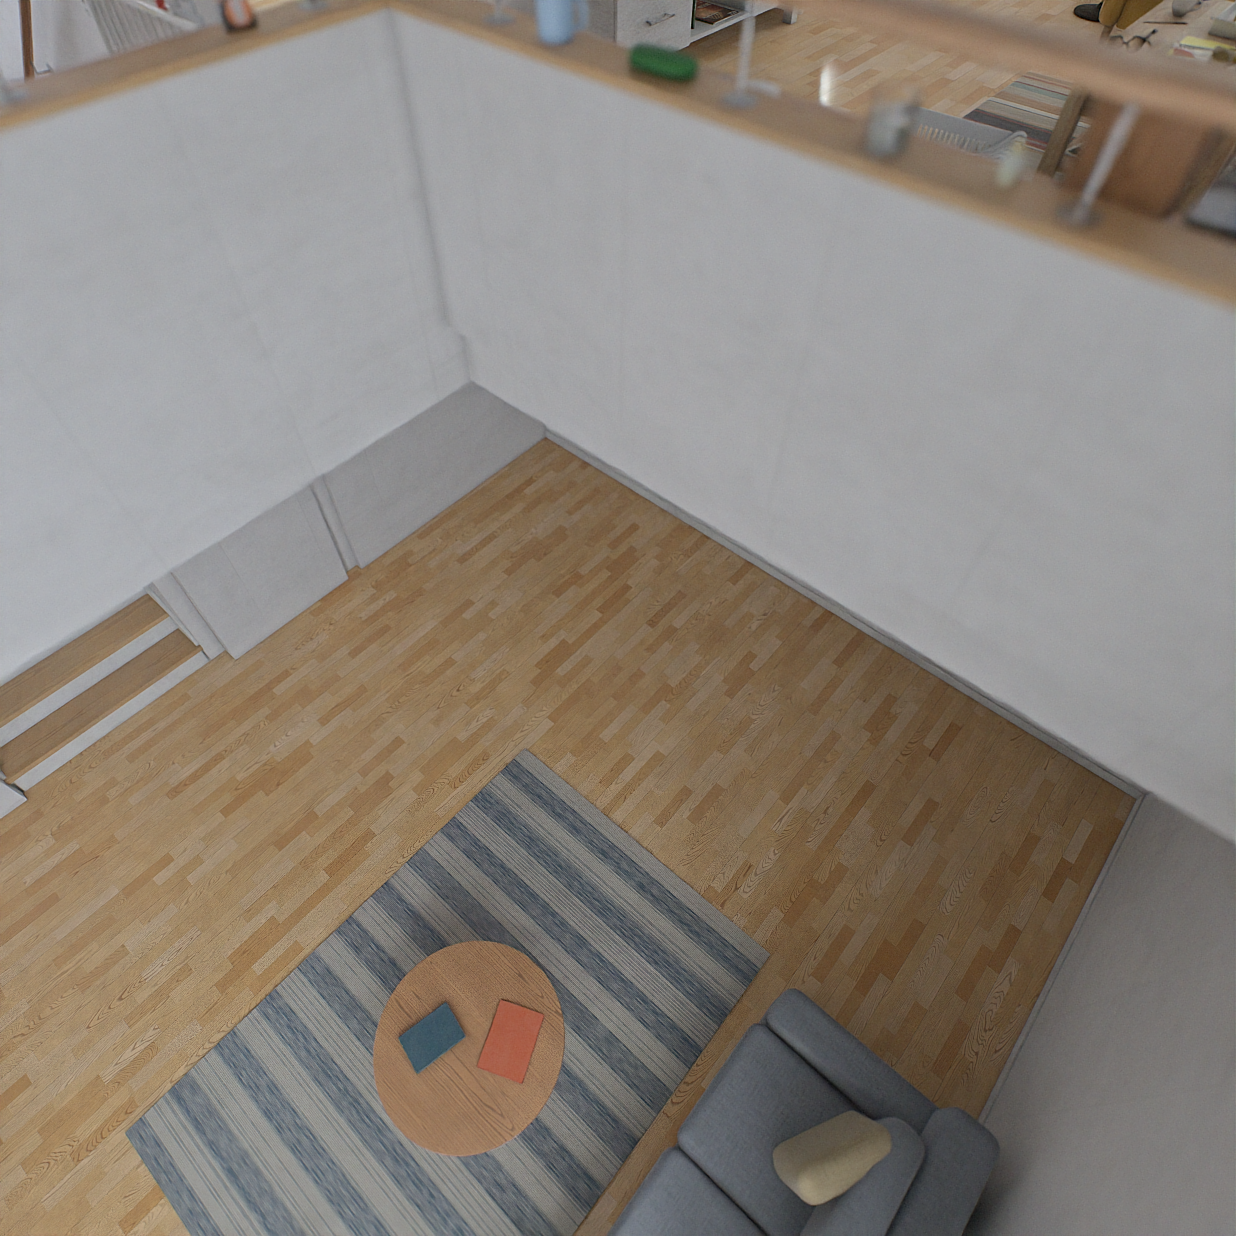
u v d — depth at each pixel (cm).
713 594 543.6
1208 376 123.0
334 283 220.2
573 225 194.6
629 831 441.6
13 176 153.3
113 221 170.5
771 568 549.2
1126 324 126.2
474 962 359.6
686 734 478.4
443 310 256.3
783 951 403.8
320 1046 375.7
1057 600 167.4
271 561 486.9
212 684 497.7
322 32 182.2
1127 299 123.9
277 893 419.9
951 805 451.9
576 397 238.1
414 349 255.8
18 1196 341.6
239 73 173.6
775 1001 353.0
